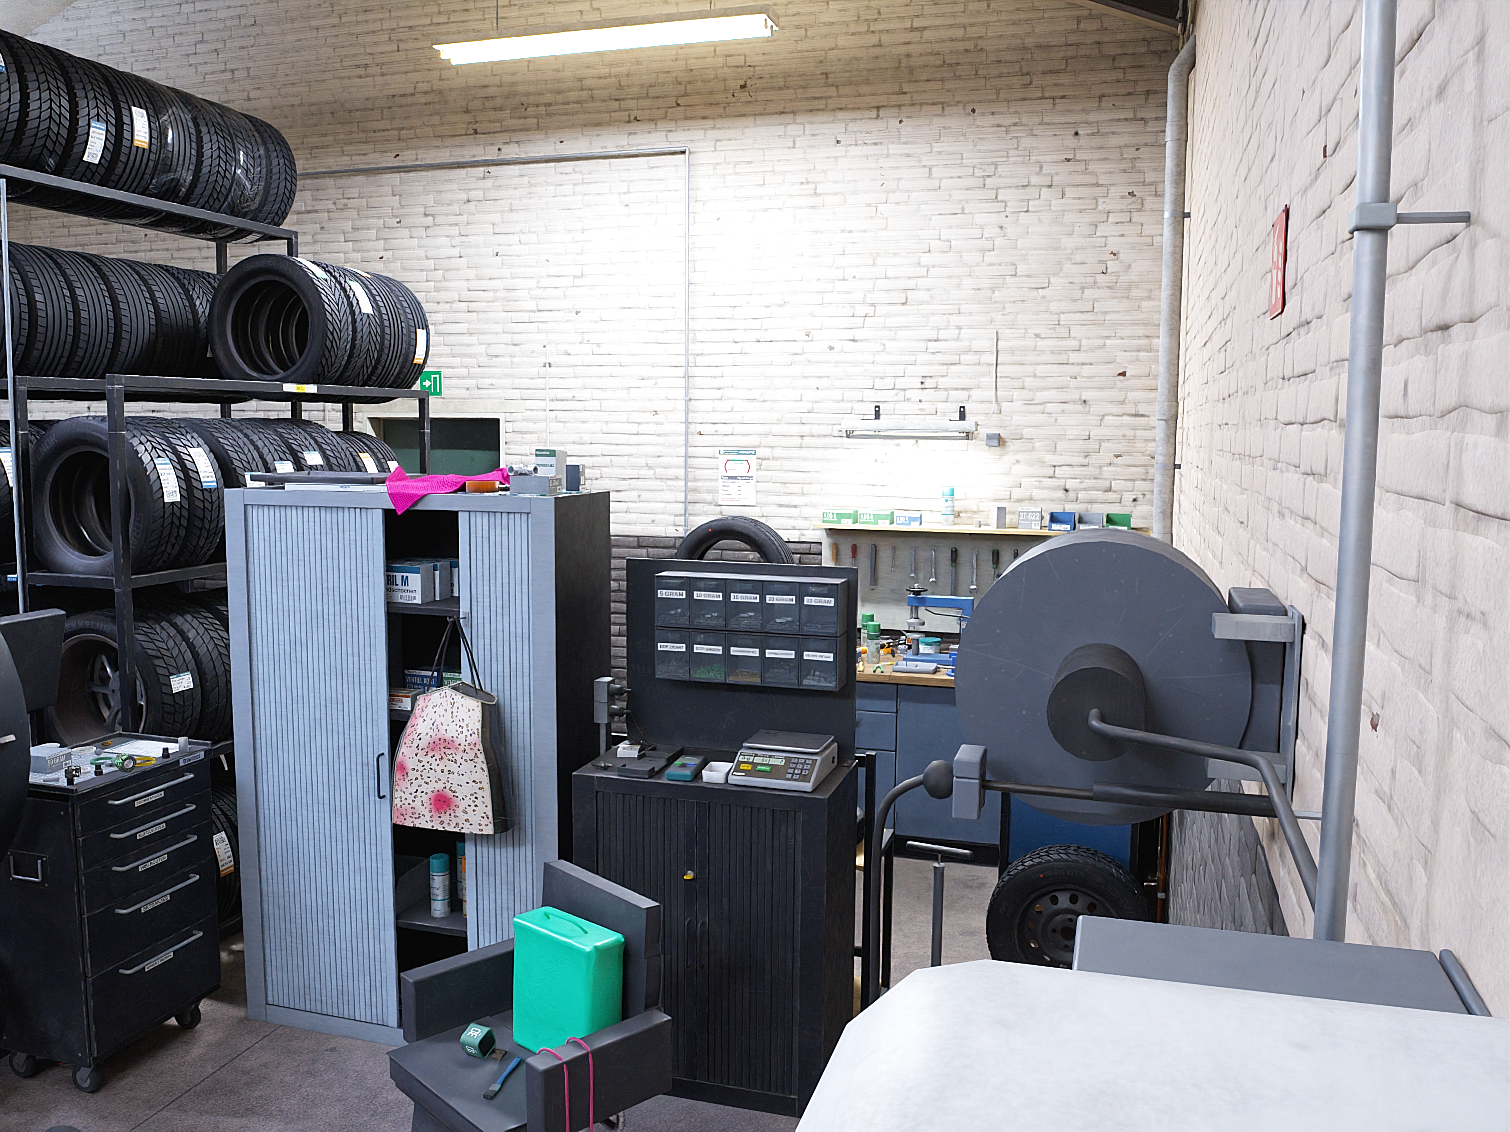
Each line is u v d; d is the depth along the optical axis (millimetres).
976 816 1626
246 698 4063
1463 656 784
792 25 6315
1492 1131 182
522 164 6822
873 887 1713
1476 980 718
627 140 6634
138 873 3753
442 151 6952
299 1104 3670
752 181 6456
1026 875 4285
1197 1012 222
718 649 3863
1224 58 3141
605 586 4058
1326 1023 217
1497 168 744
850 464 6458
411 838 4421
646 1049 2829
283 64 7196
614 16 6582
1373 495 829
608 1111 2766
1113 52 5884
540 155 6784
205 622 4635
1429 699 870
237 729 4086
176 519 4326
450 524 4247
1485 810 722
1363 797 1084
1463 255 815
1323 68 1477
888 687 5807
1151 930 803
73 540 4556
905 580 6416
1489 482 737
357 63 7054
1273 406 1871
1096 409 6075
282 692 4033
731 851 3630
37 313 4578
